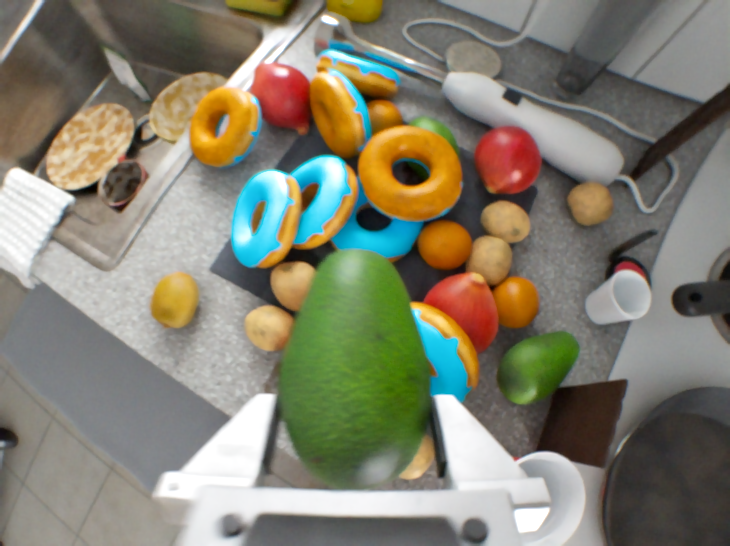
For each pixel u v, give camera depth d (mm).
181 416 1350
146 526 1332
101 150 657
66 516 1374
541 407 370
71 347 1431
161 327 426
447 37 425
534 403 371
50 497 1390
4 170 603
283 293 371
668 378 356
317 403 128
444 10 430
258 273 417
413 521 71
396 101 422
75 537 1361
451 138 357
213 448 136
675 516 330
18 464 1423
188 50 581
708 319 356
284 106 383
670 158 370
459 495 89
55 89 613
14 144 609
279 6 439
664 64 365
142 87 619
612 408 257
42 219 448
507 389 341
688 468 333
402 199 338
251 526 71
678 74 366
